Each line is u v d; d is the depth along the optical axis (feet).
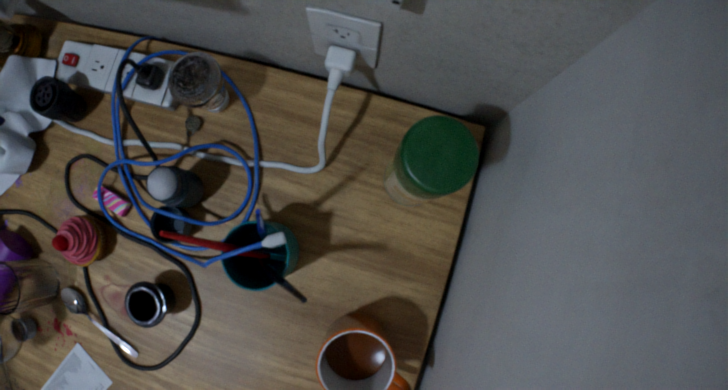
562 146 1.122
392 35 1.366
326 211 1.828
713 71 0.556
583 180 0.953
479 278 1.537
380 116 1.861
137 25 1.881
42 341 1.769
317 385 1.770
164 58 1.880
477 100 1.719
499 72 1.397
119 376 1.763
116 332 1.779
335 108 1.863
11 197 1.824
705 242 0.509
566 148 1.093
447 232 1.824
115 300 1.791
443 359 1.664
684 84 0.632
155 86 1.725
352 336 1.686
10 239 1.700
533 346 0.961
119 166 1.800
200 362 1.773
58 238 1.560
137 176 1.814
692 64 0.615
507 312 1.186
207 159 1.825
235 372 1.771
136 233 1.802
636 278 0.655
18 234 1.792
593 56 1.038
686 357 0.478
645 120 0.742
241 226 1.557
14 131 1.772
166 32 1.895
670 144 0.647
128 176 1.796
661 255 0.605
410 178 1.188
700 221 0.531
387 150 1.850
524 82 1.409
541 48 1.149
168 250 1.794
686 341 0.489
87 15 1.874
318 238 1.819
